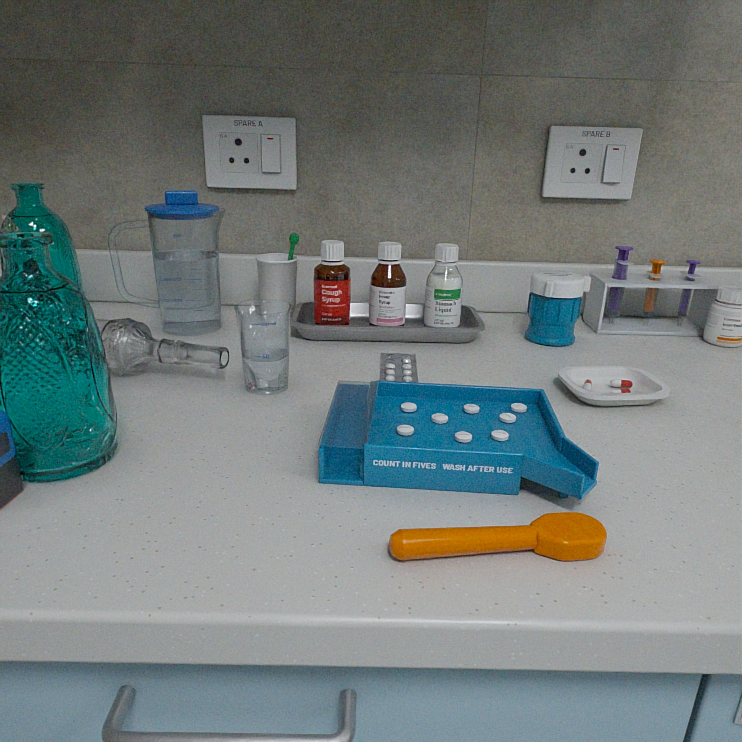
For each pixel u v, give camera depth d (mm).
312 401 579
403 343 739
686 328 812
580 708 377
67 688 369
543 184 820
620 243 857
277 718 379
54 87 783
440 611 334
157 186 827
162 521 400
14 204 835
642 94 789
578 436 528
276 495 432
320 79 781
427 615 331
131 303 863
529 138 807
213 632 328
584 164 809
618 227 849
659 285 772
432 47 768
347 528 399
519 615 333
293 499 428
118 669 364
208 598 338
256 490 437
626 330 796
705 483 464
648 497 443
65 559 364
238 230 848
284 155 803
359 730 383
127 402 565
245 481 447
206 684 368
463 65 775
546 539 373
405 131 803
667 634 330
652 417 568
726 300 746
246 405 566
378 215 842
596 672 366
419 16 756
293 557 371
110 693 370
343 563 367
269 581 351
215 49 768
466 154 814
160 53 769
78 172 820
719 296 754
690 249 861
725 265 869
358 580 354
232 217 842
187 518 404
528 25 760
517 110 795
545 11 754
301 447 496
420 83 783
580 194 822
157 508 414
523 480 460
